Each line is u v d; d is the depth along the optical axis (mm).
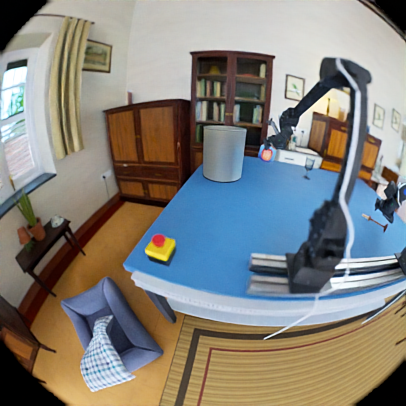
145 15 1030
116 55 1241
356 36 607
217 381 438
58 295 701
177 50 1400
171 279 381
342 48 883
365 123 180
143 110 1369
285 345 616
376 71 813
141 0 808
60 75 619
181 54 1431
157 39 1303
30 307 421
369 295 251
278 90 1520
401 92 707
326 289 286
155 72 1590
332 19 609
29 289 512
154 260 417
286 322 618
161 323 784
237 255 465
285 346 609
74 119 965
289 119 575
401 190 299
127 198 1993
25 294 439
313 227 318
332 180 1068
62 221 919
